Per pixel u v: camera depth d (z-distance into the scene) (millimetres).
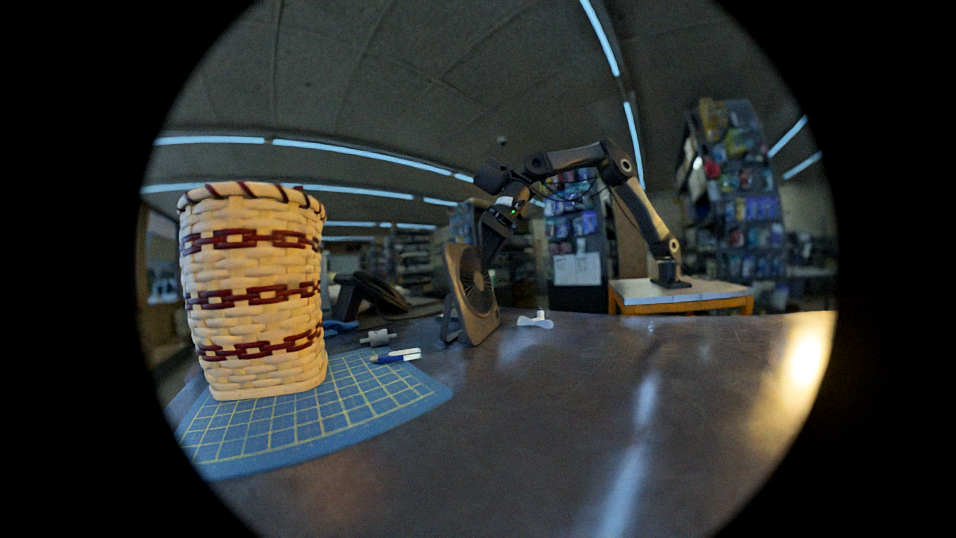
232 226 106
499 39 877
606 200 2013
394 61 949
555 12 636
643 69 933
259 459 58
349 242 8037
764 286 764
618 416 123
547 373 216
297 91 880
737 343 147
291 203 161
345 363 246
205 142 710
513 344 317
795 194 1308
